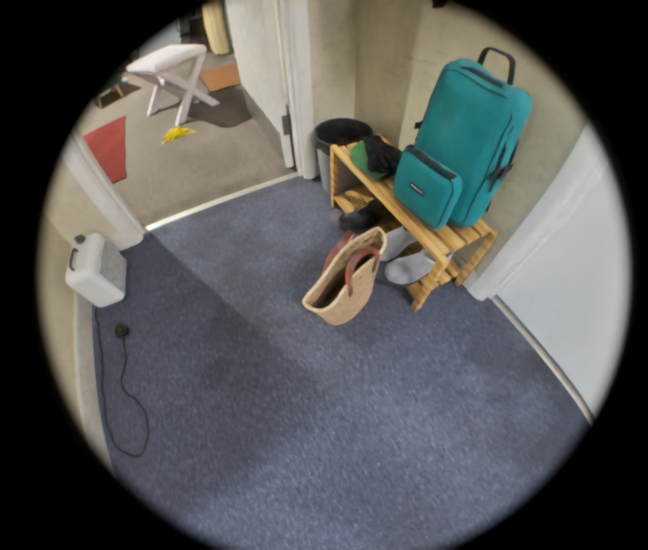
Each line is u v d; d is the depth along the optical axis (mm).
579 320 687
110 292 878
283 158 1366
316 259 1066
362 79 1027
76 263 785
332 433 725
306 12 768
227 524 587
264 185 1323
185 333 889
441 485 643
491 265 832
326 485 651
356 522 600
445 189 600
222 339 879
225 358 843
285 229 1158
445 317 923
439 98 568
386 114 1000
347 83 1064
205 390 785
